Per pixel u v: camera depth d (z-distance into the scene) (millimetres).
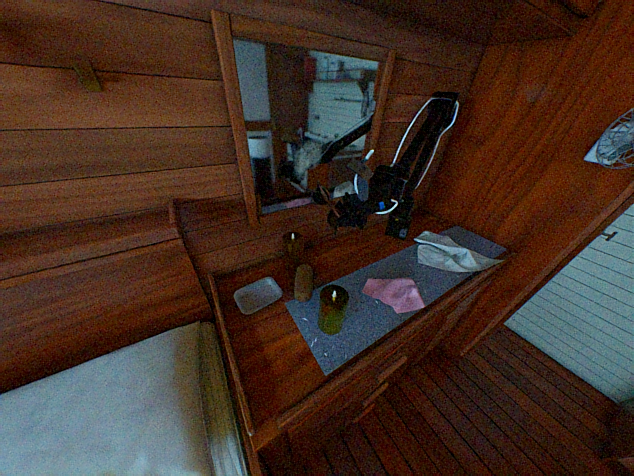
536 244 848
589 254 1141
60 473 364
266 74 475
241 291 644
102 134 397
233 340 535
